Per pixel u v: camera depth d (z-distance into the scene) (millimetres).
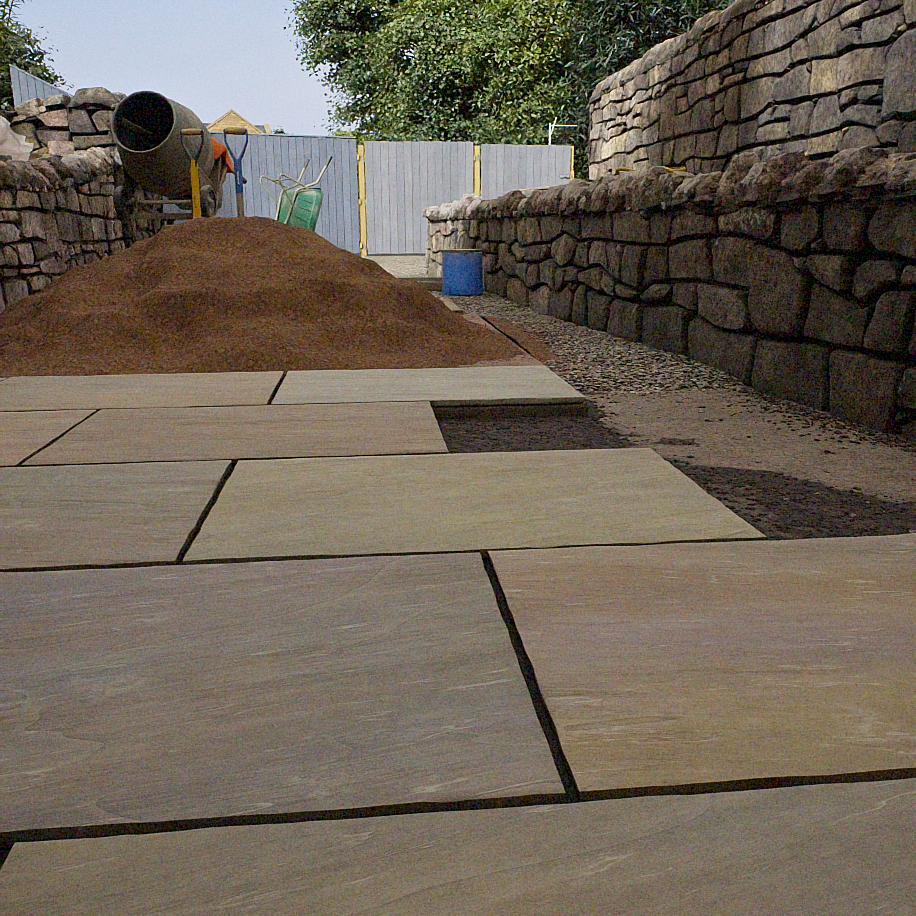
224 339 3289
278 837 720
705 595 1189
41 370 3137
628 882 669
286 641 1063
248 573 1273
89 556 1339
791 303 2817
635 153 7820
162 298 3520
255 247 4057
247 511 1554
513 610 1146
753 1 5419
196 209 4796
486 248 6696
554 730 892
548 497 1625
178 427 2214
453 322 3959
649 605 1158
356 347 3480
